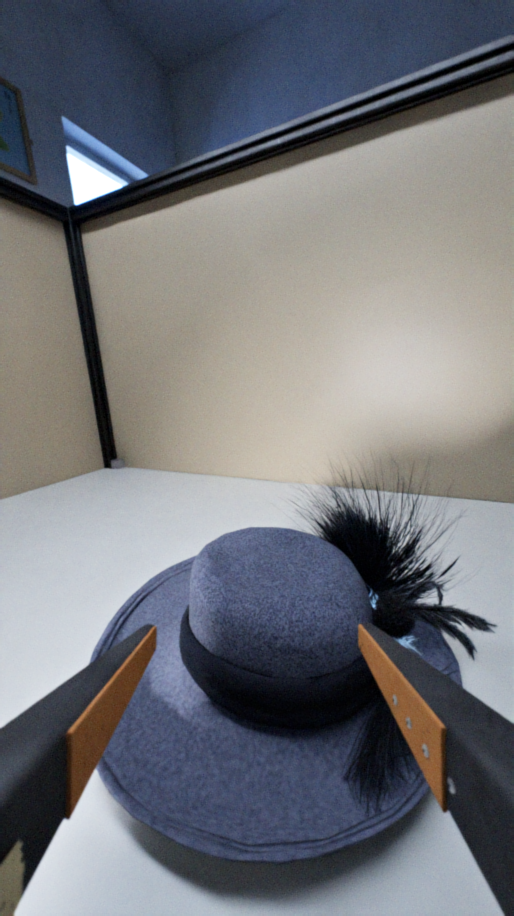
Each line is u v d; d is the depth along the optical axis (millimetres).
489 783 62
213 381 835
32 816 63
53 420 887
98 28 1493
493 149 521
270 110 1699
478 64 484
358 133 588
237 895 165
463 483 655
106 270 888
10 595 416
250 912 160
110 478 924
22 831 60
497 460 621
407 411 665
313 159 626
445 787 75
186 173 703
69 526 615
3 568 480
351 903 161
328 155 614
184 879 171
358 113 557
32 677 296
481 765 65
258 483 818
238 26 1636
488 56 483
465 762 68
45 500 766
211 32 1658
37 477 859
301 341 719
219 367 818
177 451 940
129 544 535
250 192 687
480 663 289
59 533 588
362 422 707
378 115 561
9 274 772
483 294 570
